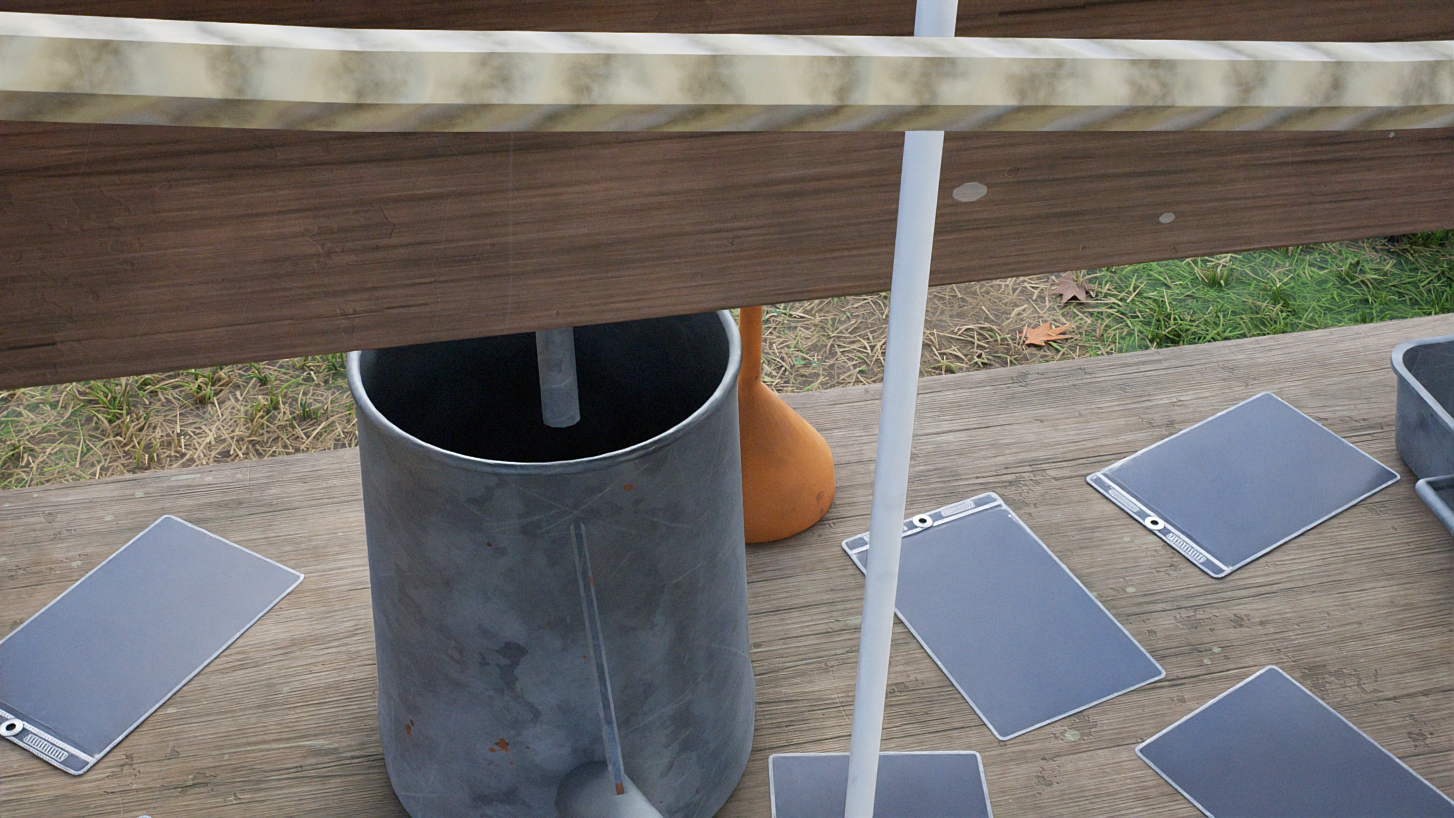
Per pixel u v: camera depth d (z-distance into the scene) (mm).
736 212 376
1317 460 1078
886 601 376
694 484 710
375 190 353
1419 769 868
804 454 1011
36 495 1031
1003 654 931
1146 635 945
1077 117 249
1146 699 905
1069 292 1677
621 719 753
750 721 850
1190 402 1127
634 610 721
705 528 731
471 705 748
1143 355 1172
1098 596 971
